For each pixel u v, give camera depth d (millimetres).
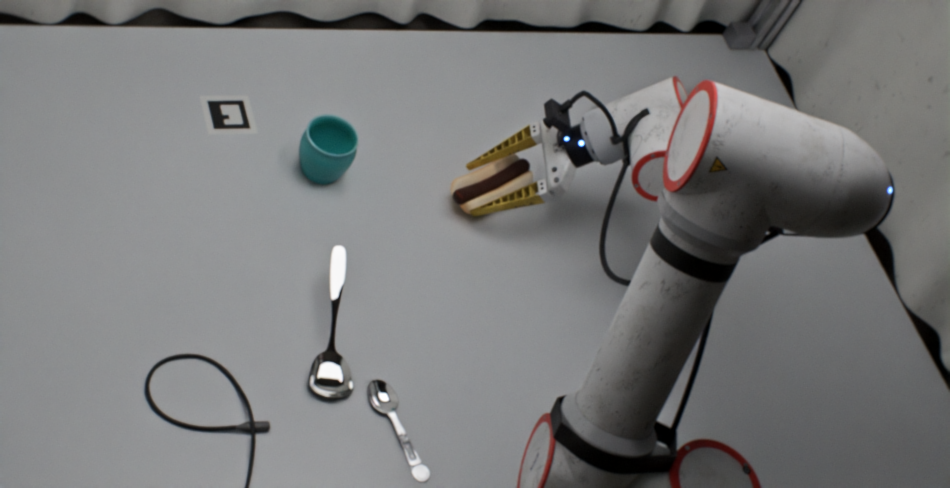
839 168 1243
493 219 1875
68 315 1558
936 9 1980
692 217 1266
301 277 1703
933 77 1975
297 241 1736
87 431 1480
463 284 1786
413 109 1952
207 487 1488
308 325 1663
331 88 1921
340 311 1692
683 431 1763
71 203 1653
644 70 2185
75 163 1691
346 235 1769
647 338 1336
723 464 1469
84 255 1614
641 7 2197
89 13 1849
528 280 1829
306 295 1689
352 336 1675
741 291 1955
